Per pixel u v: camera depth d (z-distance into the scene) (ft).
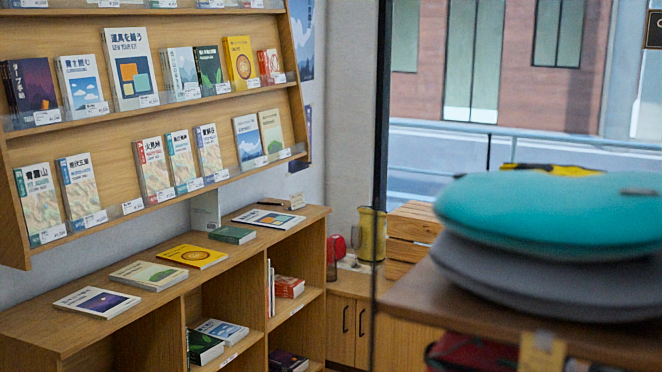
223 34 8.738
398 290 3.127
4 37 5.998
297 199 10.074
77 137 6.645
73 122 6.398
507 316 2.879
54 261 7.195
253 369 9.306
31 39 6.238
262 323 9.060
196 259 7.940
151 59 7.491
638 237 2.558
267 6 9.651
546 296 2.743
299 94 9.938
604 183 2.909
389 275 11.004
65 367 7.416
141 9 7.238
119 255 8.039
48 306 6.759
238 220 9.413
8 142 5.987
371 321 3.024
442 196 3.056
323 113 12.101
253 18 9.338
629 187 2.776
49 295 7.011
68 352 5.954
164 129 7.714
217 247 8.451
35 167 6.129
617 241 2.571
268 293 9.372
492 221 2.780
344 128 12.051
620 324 2.819
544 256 2.766
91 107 6.591
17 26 6.116
